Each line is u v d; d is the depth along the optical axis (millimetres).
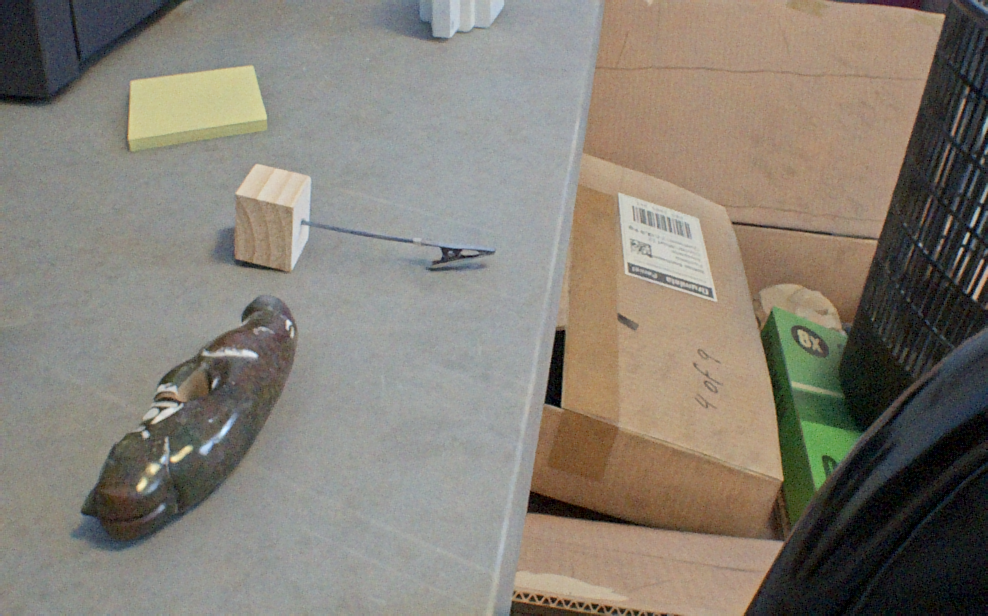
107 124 460
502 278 349
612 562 525
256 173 350
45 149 434
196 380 260
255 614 218
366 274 348
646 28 1068
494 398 290
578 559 524
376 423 279
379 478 259
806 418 745
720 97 1071
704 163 1094
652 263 869
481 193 406
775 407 804
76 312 321
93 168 418
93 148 436
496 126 467
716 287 870
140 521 227
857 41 1034
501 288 343
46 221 375
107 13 523
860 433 754
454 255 348
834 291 1126
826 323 1019
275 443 269
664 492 684
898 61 1030
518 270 354
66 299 327
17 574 223
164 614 217
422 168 425
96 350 303
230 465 249
